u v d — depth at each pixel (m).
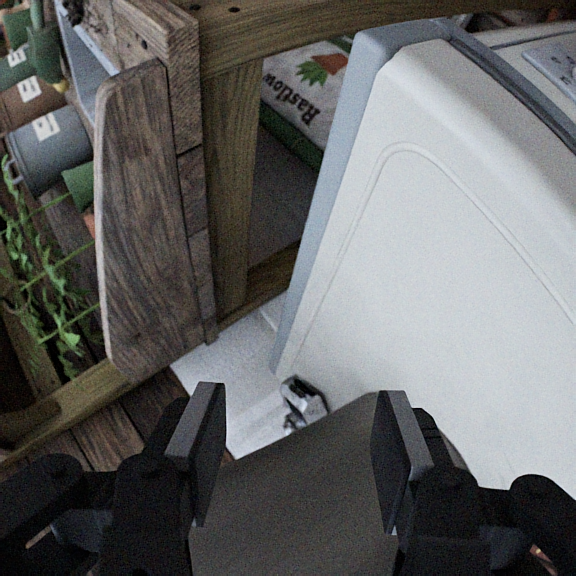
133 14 0.249
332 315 0.386
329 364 0.459
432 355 0.280
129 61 0.310
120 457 0.684
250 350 0.798
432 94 0.171
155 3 0.244
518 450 0.239
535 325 0.183
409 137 0.196
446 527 0.059
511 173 0.157
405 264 0.255
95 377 0.684
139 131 0.283
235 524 0.280
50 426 0.634
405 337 0.299
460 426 0.292
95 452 0.681
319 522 0.277
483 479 0.297
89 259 0.809
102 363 0.697
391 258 0.265
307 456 0.325
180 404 0.108
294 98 0.800
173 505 0.065
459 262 0.213
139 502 0.064
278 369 0.659
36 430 0.626
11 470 0.635
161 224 0.393
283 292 0.857
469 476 0.072
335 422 0.357
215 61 0.284
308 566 0.256
